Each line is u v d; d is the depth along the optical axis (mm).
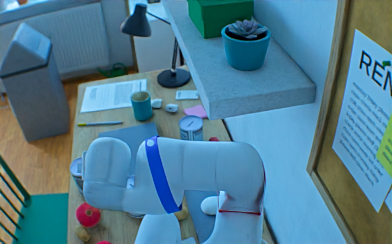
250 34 601
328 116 535
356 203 482
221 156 512
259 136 974
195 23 791
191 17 821
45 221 1348
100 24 2723
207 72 627
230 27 619
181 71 1626
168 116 1395
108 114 1425
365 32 393
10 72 2052
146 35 1334
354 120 460
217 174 510
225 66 642
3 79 2064
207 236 953
